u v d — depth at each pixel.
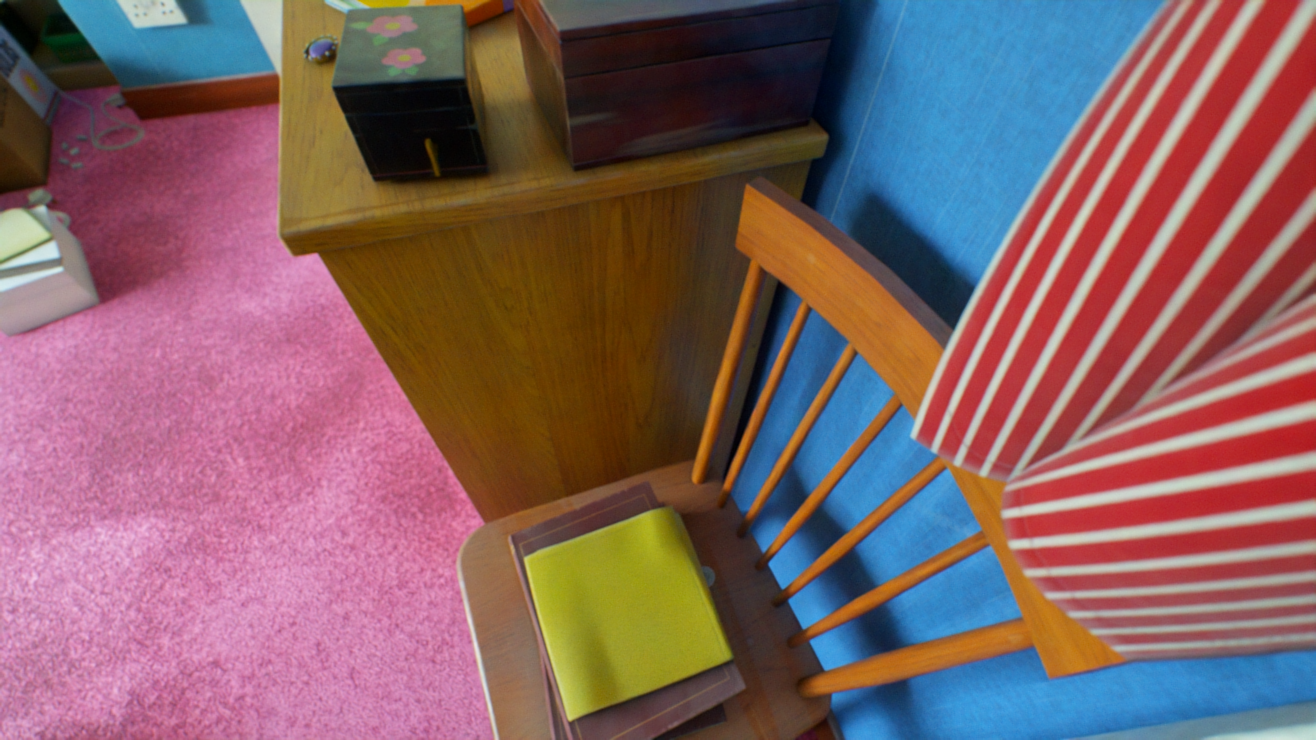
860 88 0.461
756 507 0.641
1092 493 0.192
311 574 1.093
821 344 0.631
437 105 0.374
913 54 0.401
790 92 0.455
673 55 0.393
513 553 0.618
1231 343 0.175
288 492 1.187
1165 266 0.166
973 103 0.366
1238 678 0.307
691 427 0.850
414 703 0.978
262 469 1.213
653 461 0.897
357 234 0.400
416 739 0.949
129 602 1.050
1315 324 0.141
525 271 0.496
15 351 1.357
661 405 0.766
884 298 0.383
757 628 0.643
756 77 0.432
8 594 1.048
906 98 0.418
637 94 0.405
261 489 1.187
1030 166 0.340
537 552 0.602
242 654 1.008
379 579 1.095
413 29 0.397
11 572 1.071
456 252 0.455
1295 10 0.127
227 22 1.808
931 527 0.531
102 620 1.030
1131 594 0.197
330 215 0.394
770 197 0.431
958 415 0.252
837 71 0.482
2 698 0.954
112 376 1.331
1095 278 0.182
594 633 0.559
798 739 0.975
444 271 0.466
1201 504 0.163
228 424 1.271
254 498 1.175
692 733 0.581
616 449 0.820
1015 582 0.326
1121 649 0.224
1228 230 0.152
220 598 1.060
